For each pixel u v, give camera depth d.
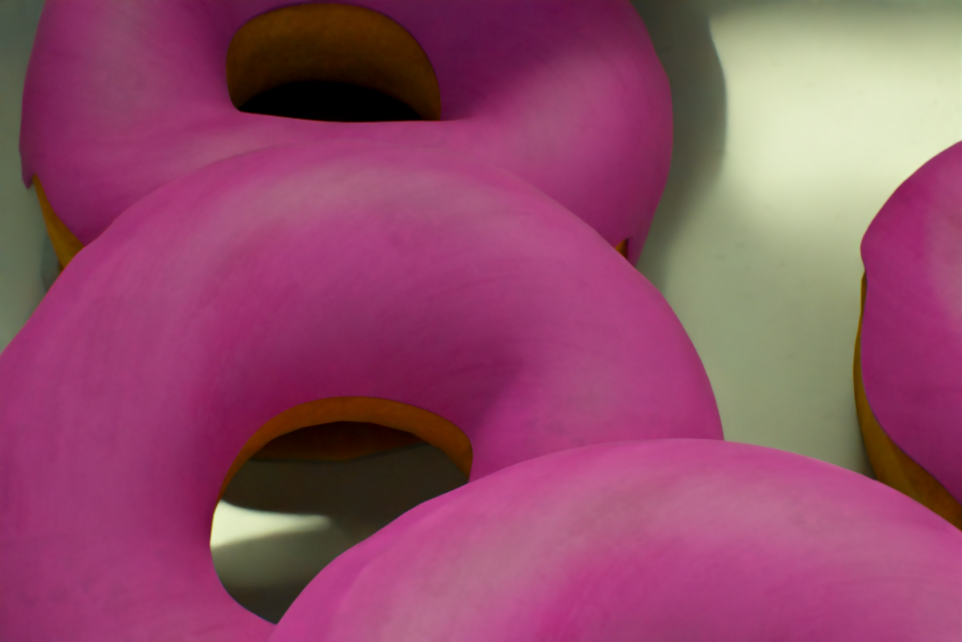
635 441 0.318
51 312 0.348
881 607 0.300
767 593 0.301
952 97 0.461
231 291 0.345
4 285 0.425
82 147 0.401
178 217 0.351
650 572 0.300
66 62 0.408
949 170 0.403
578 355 0.347
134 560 0.335
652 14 0.472
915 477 0.379
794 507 0.308
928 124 0.457
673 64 0.464
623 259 0.361
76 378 0.340
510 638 0.291
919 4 0.476
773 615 0.300
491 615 0.292
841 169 0.449
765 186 0.446
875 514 0.308
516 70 0.410
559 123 0.401
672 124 0.421
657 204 0.414
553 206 0.360
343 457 0.404
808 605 0.301
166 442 0.339
